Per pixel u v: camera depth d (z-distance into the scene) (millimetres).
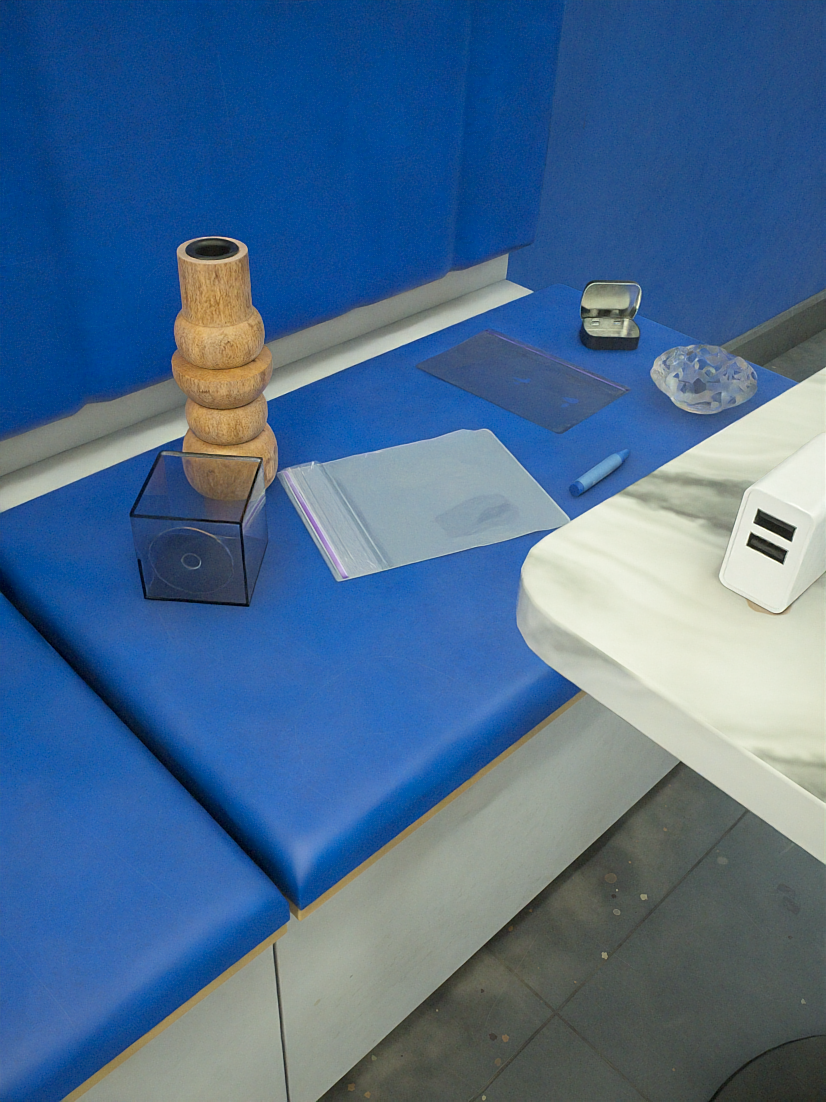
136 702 648
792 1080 900
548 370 996
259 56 796
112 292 806
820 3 1524
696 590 323
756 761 271
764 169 1653
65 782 585
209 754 610
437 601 718
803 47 1552
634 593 321
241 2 764
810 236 1909
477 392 956
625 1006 971
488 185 1064
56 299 775
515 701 657
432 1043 937
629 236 1463
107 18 698
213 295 695
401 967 796
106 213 769
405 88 917
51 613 710
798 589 313
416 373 982
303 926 636
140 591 718
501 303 1201
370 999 782
